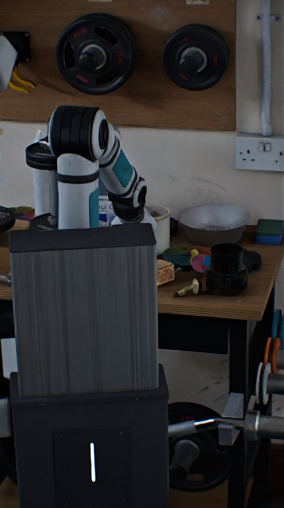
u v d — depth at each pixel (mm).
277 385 3075
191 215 3302
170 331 2971
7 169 3499
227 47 3176
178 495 3516
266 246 3209
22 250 2303
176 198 3414
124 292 2352
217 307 2895
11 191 3521
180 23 3209
